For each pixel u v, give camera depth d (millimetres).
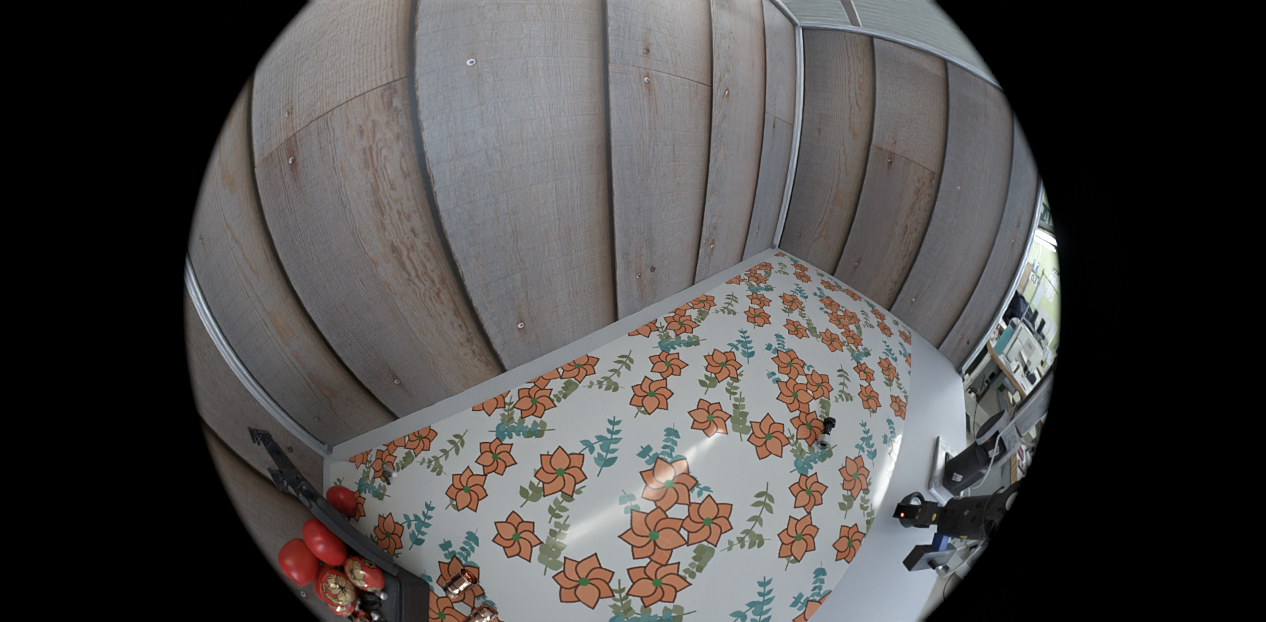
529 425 337
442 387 348
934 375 285
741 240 668
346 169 129
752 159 511
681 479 270
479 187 249
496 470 273
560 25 169
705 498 244
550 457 298
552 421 344
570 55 205
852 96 332
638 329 503
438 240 249
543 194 303
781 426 311
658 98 305
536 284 370
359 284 198
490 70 171
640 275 496
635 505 245
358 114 104
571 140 281
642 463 292
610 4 169
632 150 339
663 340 477
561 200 323
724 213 554
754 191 585
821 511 187
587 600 140
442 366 332
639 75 266
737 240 654
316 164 94
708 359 433
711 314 533
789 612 81
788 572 133
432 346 307
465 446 296
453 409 346
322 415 190
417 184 199
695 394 377
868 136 364
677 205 453
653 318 530
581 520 228
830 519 172
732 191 529
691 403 364
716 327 500
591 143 299
